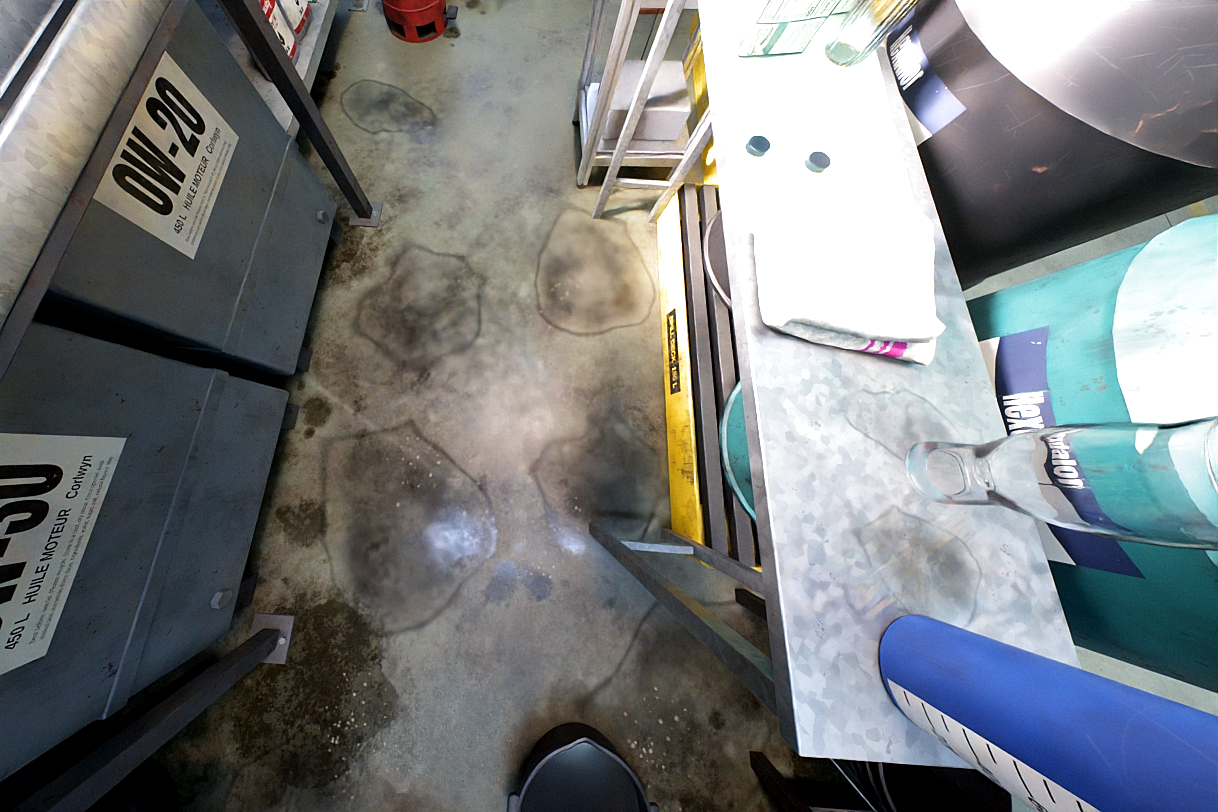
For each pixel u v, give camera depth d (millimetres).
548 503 951
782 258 332
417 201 1212
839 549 289
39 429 439
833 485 303
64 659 483
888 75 445
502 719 817
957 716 218
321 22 1208
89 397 489
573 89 1375
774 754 812
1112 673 873
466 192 1227
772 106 422
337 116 1308
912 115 493
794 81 434
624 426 1014
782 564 285
